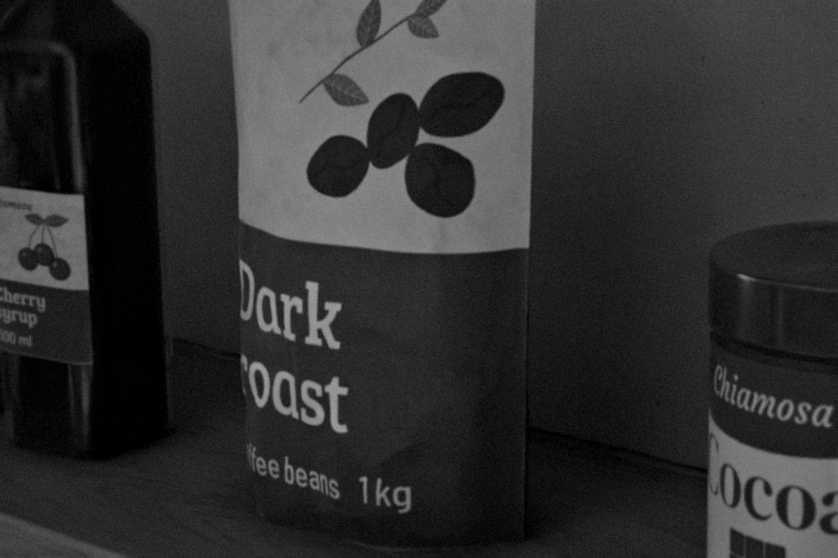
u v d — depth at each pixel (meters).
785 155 0.871
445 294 0.810
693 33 0.890
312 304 0.830
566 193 0.951
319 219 0.829
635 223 0.929
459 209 0.805
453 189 0.804
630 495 0.895
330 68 0.826
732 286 0.689
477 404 0.822
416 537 0.835
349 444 0.831
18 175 0.936
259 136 0.852
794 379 0.675
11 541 0.884
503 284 0.816
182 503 0.895
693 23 0.889
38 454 0.961
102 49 0.919
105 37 0.922
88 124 0.918
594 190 0.940
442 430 0.825
